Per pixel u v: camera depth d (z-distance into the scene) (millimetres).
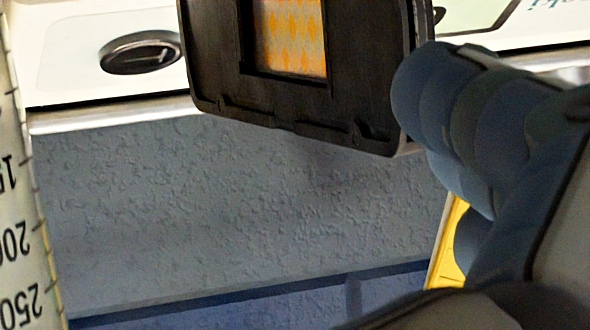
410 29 283
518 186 154
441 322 128
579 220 144
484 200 205
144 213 822
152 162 820
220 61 352
